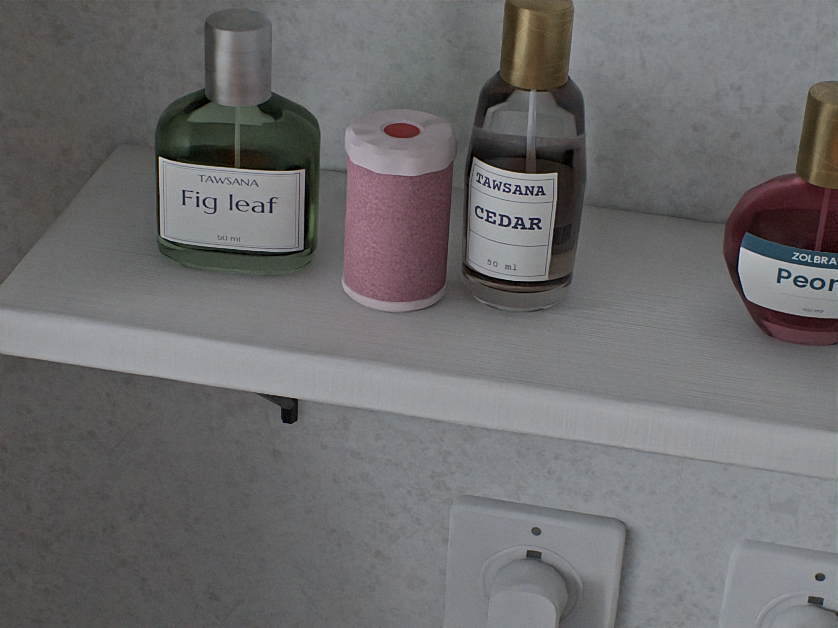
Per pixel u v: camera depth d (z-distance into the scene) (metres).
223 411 0.894
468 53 0.781
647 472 0.862
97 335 0.697
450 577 0.903
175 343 0.692
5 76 0.831
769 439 0.661
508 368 0.683
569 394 0.670
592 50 0.770
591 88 0.778
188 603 0.956
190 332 0.694
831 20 0.743
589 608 0.895
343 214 0.782
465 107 0.793
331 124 0.810
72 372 0.901
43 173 0.851
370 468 0.893
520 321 0.712
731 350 0.701
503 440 0.870
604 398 0.669
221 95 0.701
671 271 0.752
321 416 0.884
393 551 0.914
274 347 0.688
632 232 0.780
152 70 0.815
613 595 0.889
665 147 0.784
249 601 0.947
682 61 0.764
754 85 0.763
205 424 0.900
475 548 0.892
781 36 0.751
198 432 0.903
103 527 0.943
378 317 0.710
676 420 0.665
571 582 0.890
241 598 0.947
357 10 0.782
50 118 0.836
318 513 0.912
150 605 0.962
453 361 0.685
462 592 0.906
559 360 0.689
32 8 0.812
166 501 0.927
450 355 0.689
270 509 0.917
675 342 0.704
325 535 0.917
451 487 0.889
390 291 0.707
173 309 0.708
